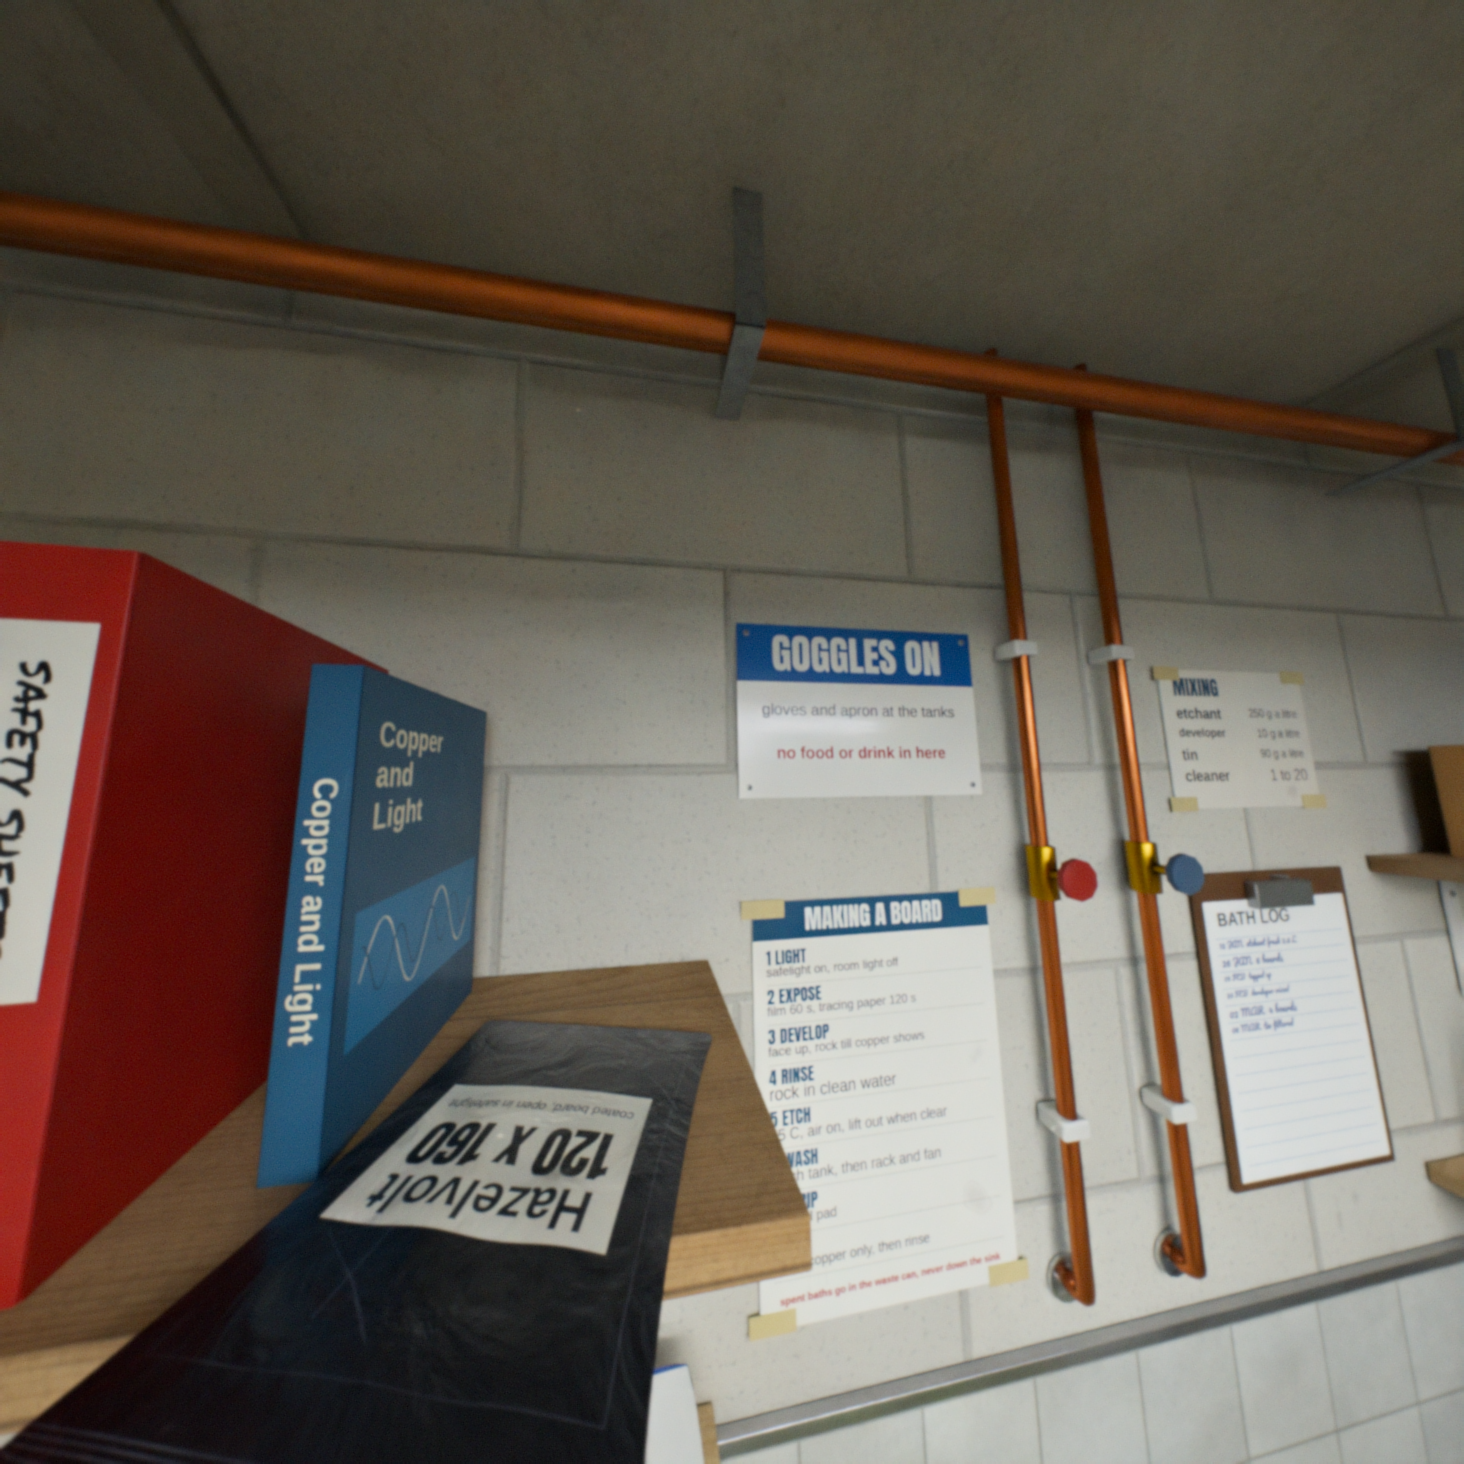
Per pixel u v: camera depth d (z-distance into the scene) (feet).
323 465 1.213
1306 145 1.050
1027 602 1.540
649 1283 0.415
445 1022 0.903
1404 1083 1.544
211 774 0.624
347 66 0.922
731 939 1.232
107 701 0.497
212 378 1.195
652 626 1.308
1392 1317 1.395
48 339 1.141
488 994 1.023
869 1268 1.171
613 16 0.864
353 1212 0.478
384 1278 0.411
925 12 0.862
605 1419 0.325
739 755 1.287
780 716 1.323
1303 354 1.579
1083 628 1.565
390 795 0.705
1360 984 1.543
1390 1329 1.389
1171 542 1.684
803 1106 1.195
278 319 1.243
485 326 1.341
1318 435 1.467
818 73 0.936
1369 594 1.826
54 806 0.475
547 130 1.016
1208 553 1.708
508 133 1.020
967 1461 1.141
